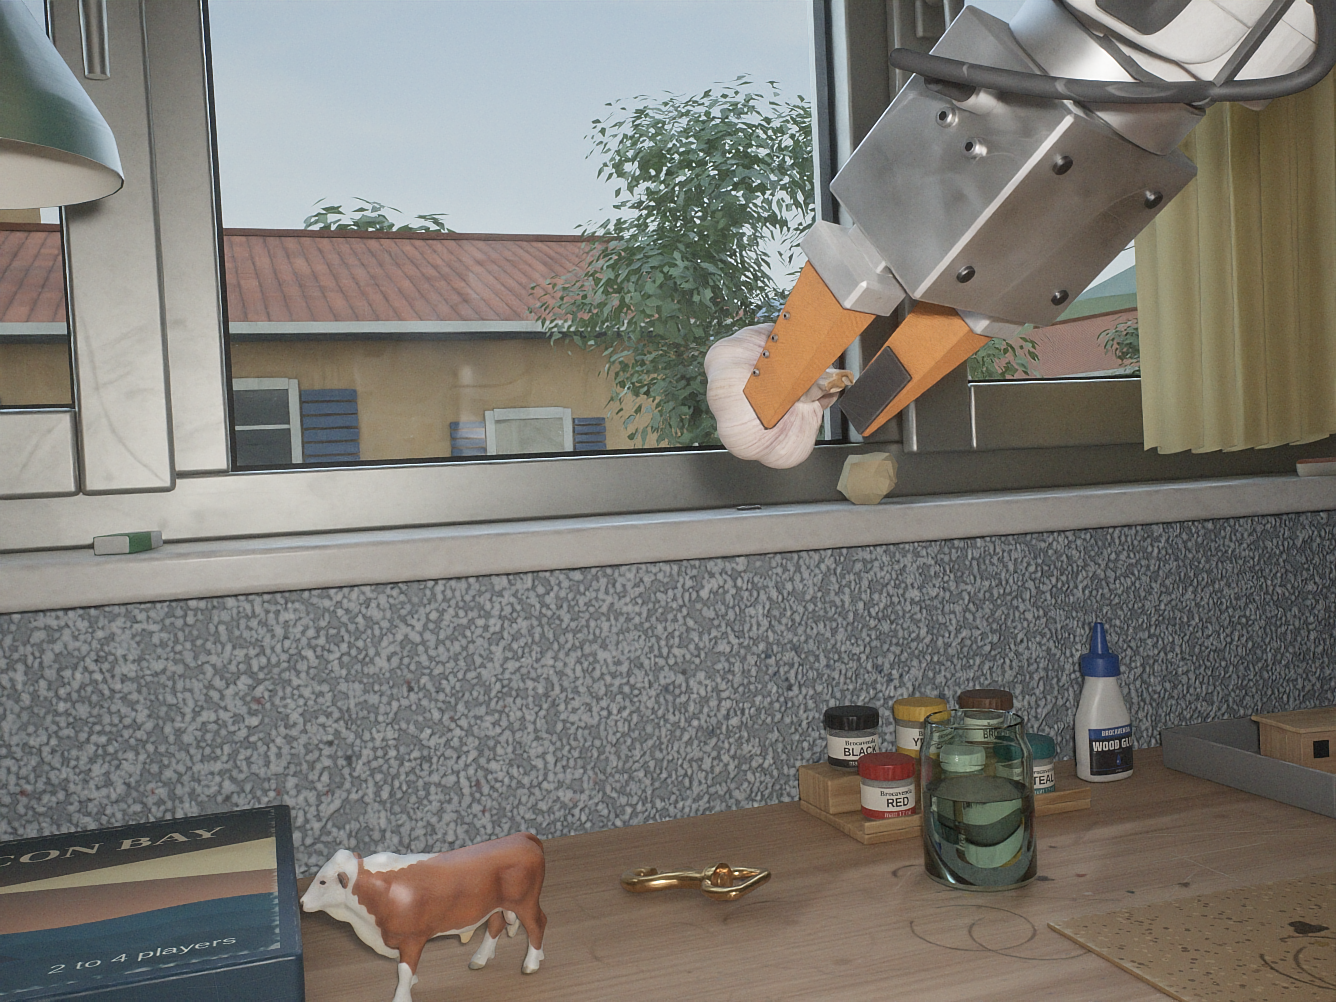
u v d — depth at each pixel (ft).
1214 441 3.581
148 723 2.759
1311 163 3.664
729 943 2.311
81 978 1.802
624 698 3.145
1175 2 1.065
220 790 2.813
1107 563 3.652
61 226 2.961
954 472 3.762
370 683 2.928
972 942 2.266
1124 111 1.200
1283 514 3.876
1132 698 3.684
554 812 3.084
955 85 1.178
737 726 3.250
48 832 2.697
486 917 2.173
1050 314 1.441
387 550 2.748
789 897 2.533
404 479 3.196
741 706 3.255
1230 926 2.269
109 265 2.889
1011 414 3.744
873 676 3.383
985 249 1.273
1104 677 3.274
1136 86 1.077
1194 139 3.462
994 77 1.077
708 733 3.223
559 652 3.084
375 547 2.739
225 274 3.133
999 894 2.499
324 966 2.300
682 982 2.151
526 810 3.056
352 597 2.904
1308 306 3.694
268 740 2.852
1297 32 1.126
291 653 2.863
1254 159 3.545
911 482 3.711
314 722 2.881
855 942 2.289
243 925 1.975
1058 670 3.598
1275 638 3.870
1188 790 3.169
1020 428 3.756
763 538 3.061
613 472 3.390
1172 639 3.730
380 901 2.072
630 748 3.151
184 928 1.977
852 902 2.490
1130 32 1.079
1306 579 3.909
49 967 1.850
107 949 1.907
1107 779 3.263
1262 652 3.856
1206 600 3.772
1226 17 1.093
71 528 2.934
